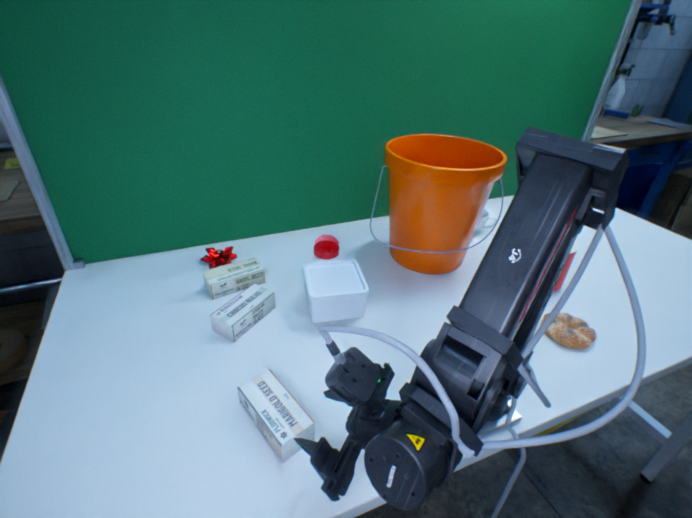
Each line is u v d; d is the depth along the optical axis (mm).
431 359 363
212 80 809
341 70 903
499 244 362
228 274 813
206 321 745
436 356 362
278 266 917
